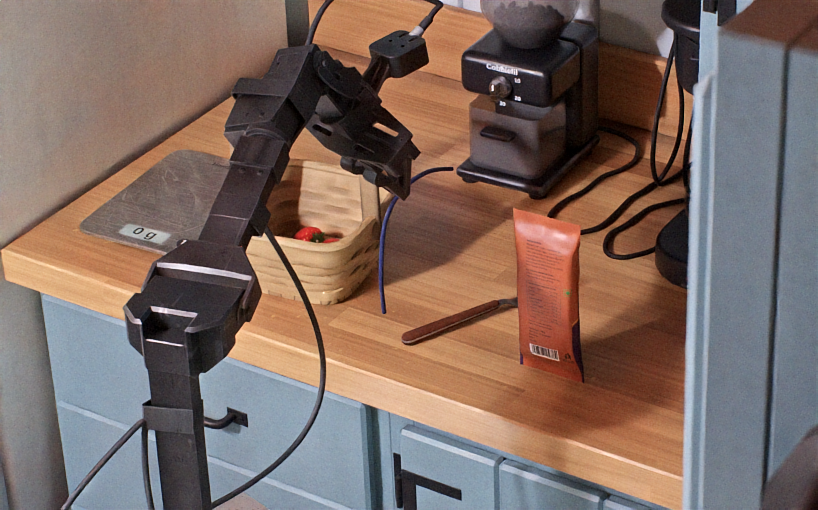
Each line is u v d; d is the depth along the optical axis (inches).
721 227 22.62
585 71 111.50
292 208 108.86
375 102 93.78
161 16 115.49
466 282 105.22
